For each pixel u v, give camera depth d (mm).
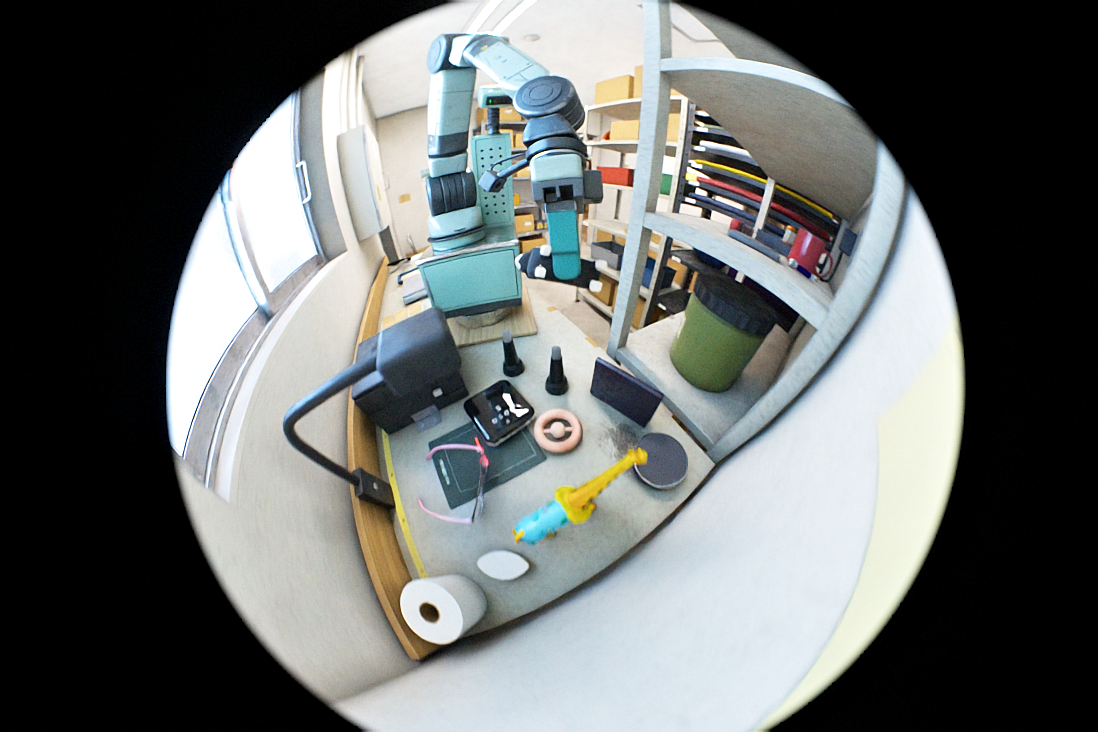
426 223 1989
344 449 290
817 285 238
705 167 659
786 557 57
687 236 276
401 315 686
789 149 133
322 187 256
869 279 69
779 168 267
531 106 114
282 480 111
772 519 99
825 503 58
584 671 66
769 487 142
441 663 109
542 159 145
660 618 92
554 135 140
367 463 317
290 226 202
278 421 136
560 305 2265
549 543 307
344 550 160
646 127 193
